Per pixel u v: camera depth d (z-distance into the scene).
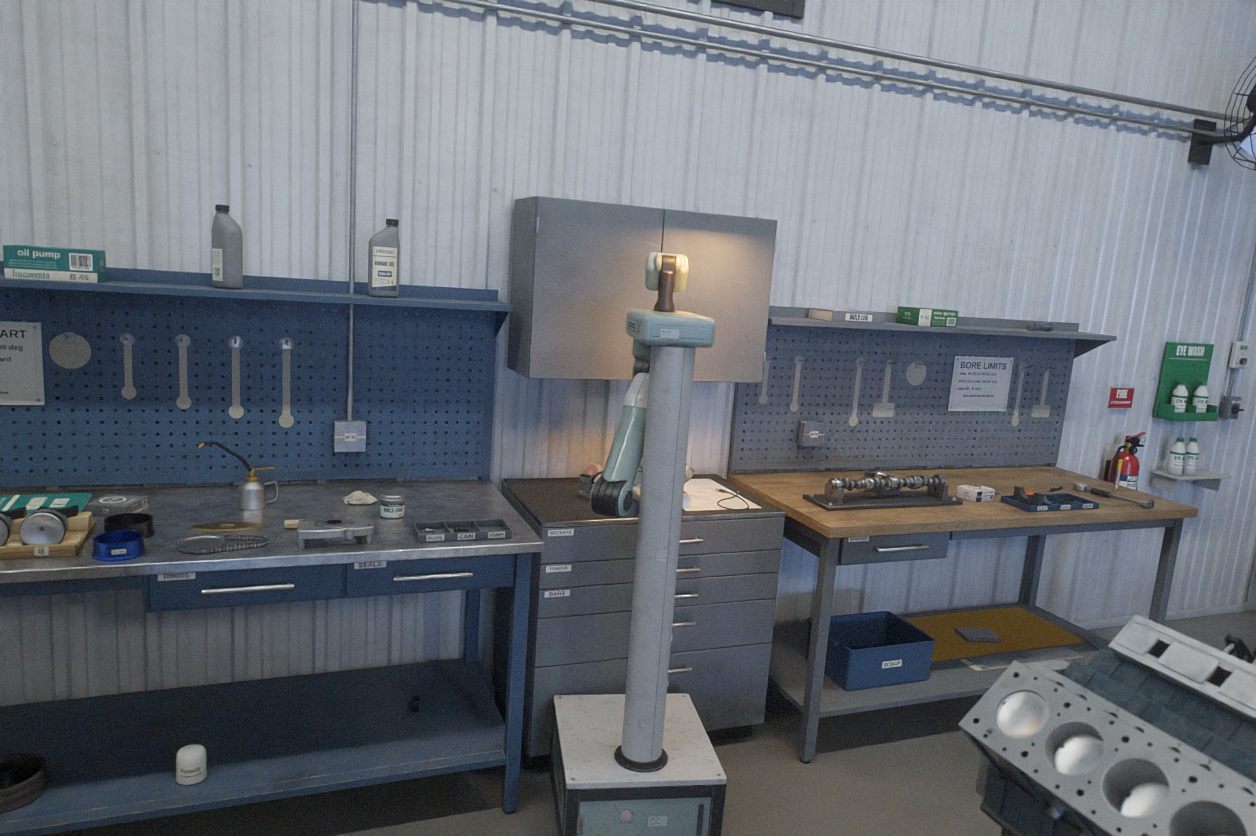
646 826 2.484
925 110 3.652
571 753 2.563
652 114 3.238
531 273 2.890
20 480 2.678
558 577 2.830
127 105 2.642
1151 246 4.297
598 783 2.430
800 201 3.540
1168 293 4.400
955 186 3.804
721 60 3.297
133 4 2.584
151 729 2.716
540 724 2.907
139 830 2.555
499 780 2.918
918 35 3.588
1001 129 3.836
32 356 2.625
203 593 2.246
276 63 2.765
